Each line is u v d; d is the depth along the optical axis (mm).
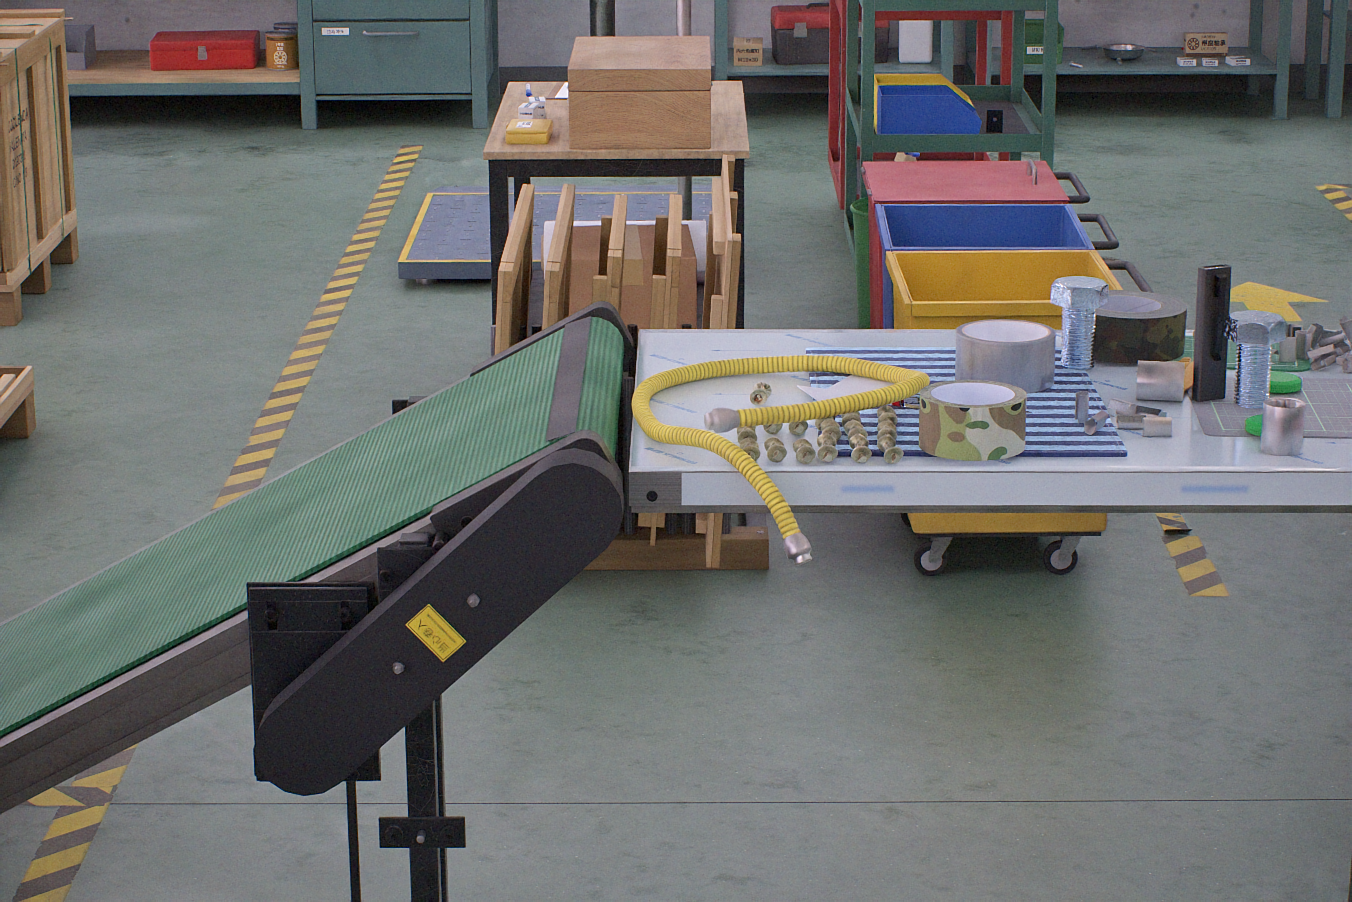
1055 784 4447
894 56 10259
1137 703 4768
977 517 5312
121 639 2961
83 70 10011
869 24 6834
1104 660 4959
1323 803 4370
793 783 4458
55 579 5394
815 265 7856
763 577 5386
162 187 8937
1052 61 6857
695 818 4333
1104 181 8946
